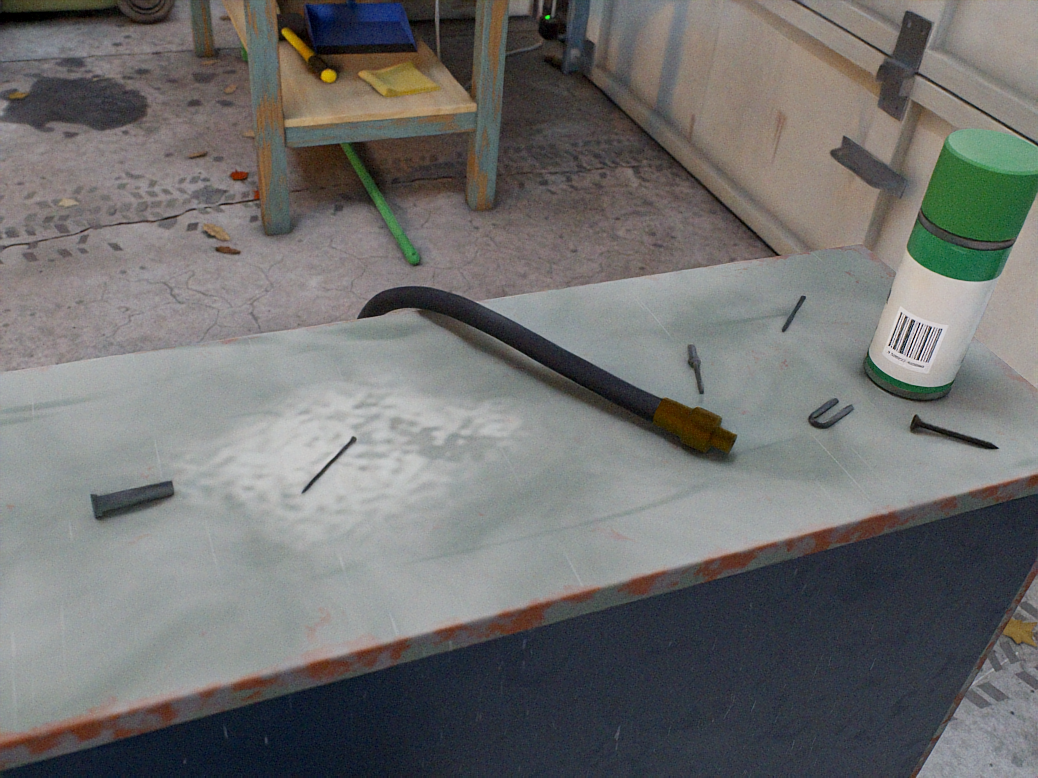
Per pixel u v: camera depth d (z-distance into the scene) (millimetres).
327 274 2167
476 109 2279
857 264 773
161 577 487
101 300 2029
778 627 600
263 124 2108
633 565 517
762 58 2349
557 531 531
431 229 2348
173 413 579
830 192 2207
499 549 518
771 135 2367
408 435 581
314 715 484
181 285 2092
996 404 648
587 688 562
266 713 470
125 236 2221
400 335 655
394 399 603
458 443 579
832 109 2156
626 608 527
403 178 2532
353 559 505
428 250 2275
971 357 687
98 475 536
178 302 2044
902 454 602
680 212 2509
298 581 492
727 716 646
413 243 2294
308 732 491
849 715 715
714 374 649
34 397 580
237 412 584
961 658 727
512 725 556
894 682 709
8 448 547
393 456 565
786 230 2361
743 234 2447
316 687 472
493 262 2258
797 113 2265
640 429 601
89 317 1982
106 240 2202
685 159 2667
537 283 2205
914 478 586
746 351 672
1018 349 1808
